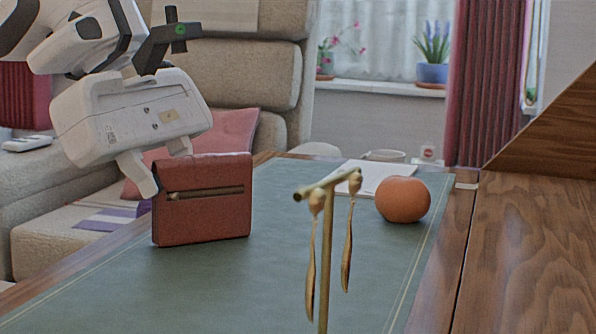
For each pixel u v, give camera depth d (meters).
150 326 0.529
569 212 0.900
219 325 0.538
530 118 2.534
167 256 0.685
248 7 1.937
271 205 0.882
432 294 0.614
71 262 0.656
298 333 0.530
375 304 0.589
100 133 0.625
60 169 1.823
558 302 0.601
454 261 0.701
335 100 2.720
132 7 0.699
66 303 0.562
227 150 1.856
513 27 2.309
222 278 0.634
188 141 0.747
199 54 1.998
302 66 2.005
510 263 0.699
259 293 0.604
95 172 2.024
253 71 1.955
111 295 0.584
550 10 1.888
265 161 1.142
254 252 0.707
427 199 0.814
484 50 2.422
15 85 2.914
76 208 1.808
